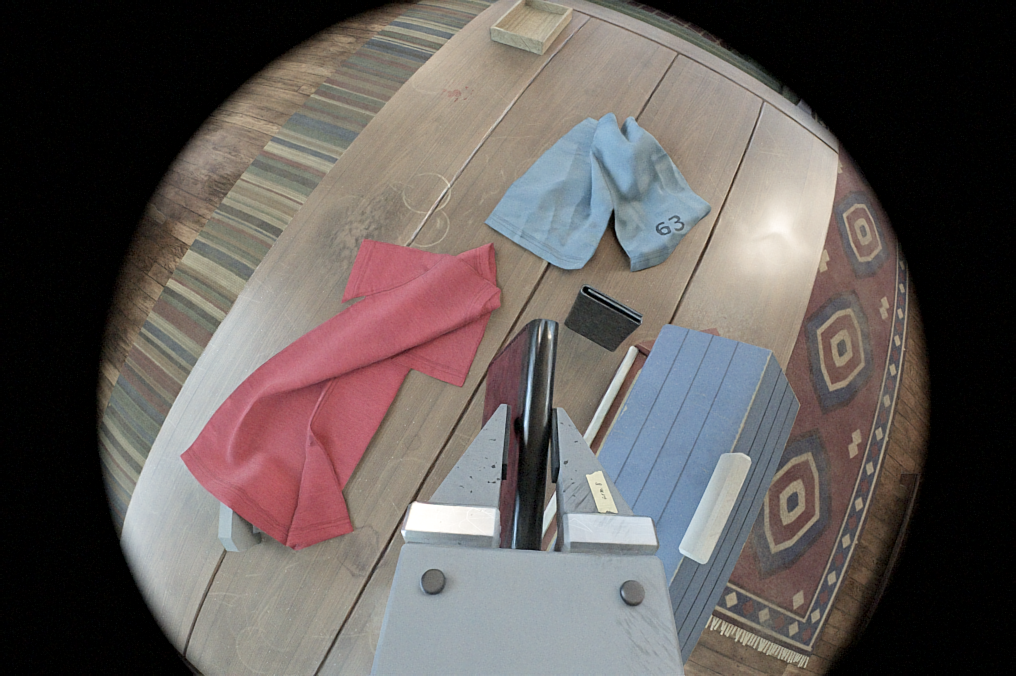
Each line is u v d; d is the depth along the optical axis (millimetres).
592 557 94
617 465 331
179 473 461
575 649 78
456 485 122
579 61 583
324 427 471
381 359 483
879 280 1390
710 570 305
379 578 453
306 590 447
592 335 487
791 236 546
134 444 1183
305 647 436
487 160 544
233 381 482
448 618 82
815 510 1235
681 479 302
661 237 514
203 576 442
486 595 86
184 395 477
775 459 341
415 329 484
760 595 1186
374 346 477
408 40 1486
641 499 311
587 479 127
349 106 1415
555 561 93
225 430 469
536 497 144
